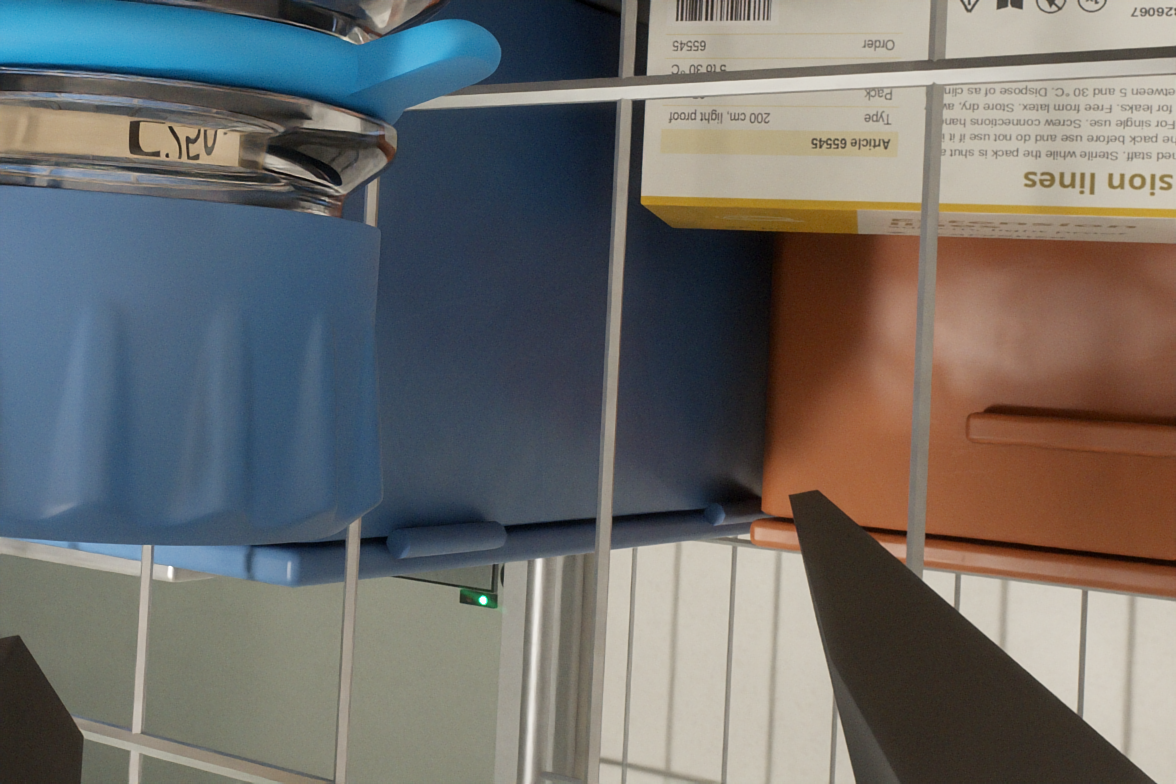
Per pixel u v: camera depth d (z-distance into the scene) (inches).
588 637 53.66
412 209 22.87
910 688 2.87
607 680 53.17
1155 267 25.73
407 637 176.63
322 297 5.50
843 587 3.21
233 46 5.18
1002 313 27.04
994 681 2.82
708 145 22.73
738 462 30.76
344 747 18.69
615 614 53.14
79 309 5.12
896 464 27.92
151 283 5.15
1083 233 23.54
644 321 27.92
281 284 5.36
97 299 5.12
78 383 5.08
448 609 173.76
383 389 22.46
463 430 23.92
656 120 22.97
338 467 5.62
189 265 5.19
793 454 28.99
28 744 3.97
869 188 22.03
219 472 5.16
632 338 27.62
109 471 5.06
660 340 28.36
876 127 22.04
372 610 179.55
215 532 5.24
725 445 30.33
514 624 54.66
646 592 52.53
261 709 187.91
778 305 29.35
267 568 21.43
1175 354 25.49
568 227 26.00
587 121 26.37
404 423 22.83
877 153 22.02
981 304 27.25
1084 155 21.21
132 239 5.14
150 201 5.16
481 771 170.23
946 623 3.01
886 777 2.80
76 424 5.07
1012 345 26.92
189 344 5.19
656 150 22.95
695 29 22.86
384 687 178.02
